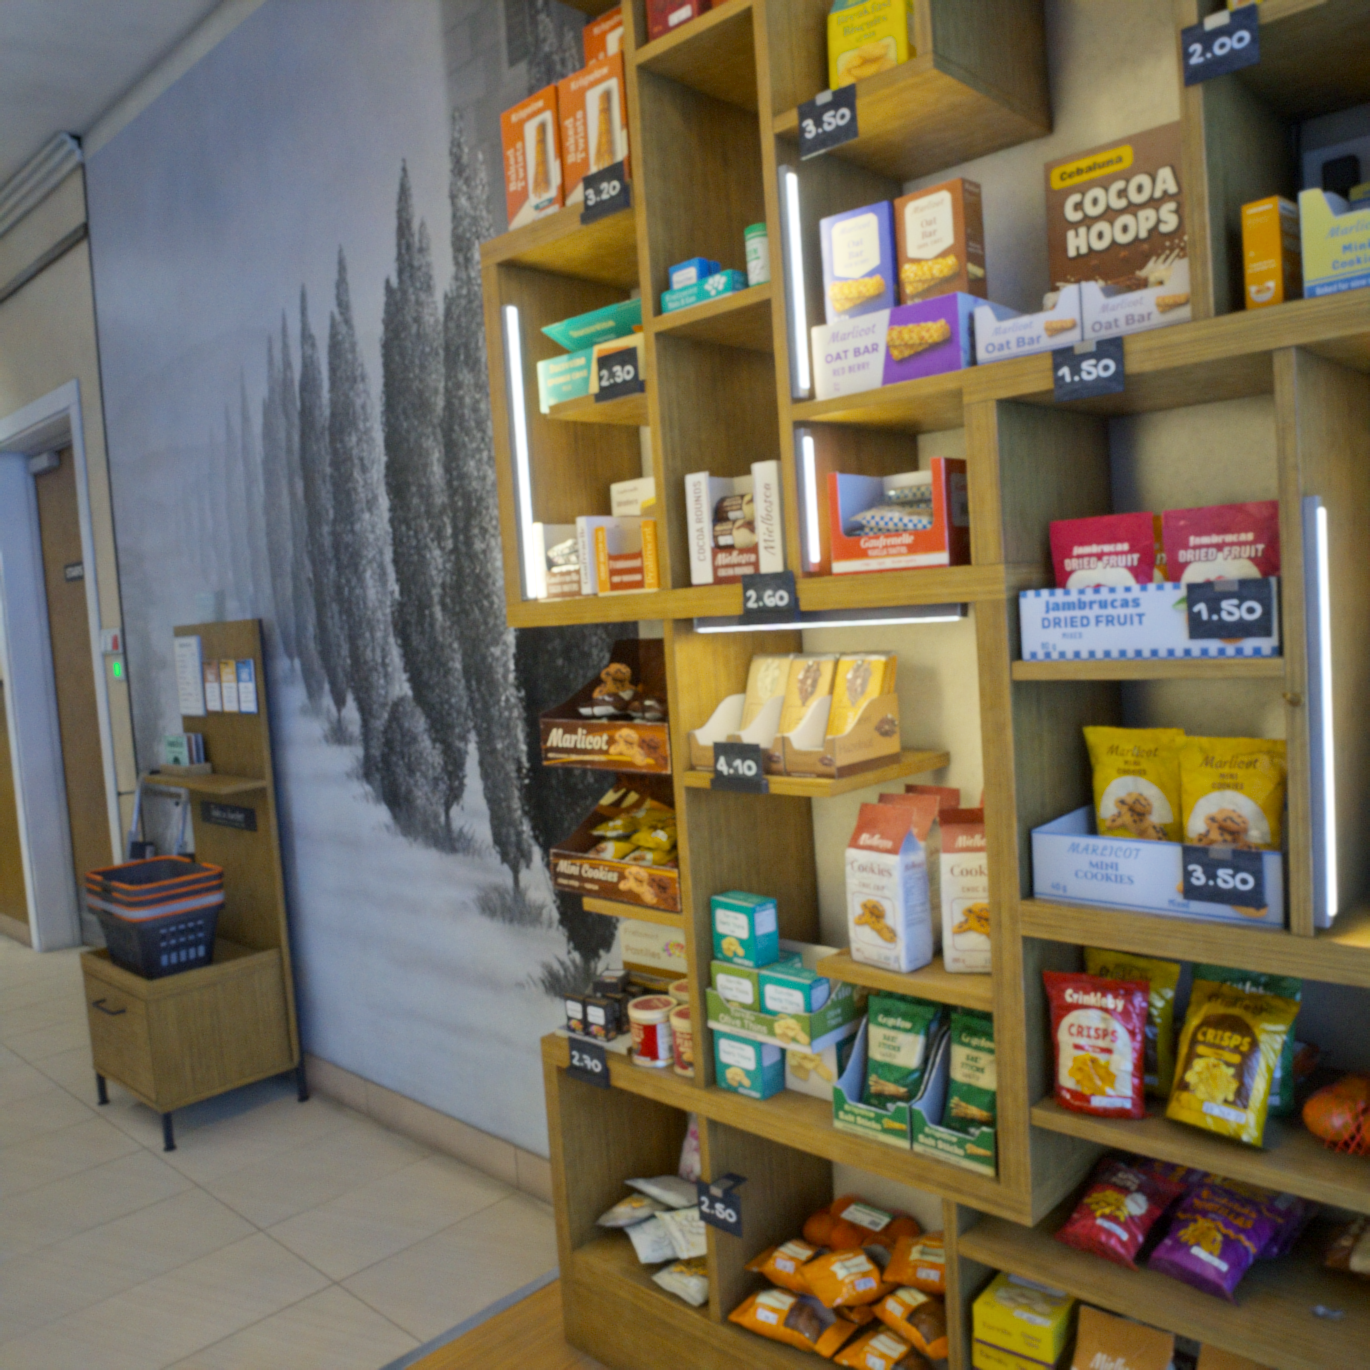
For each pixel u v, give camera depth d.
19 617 4.705
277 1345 2.024
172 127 3.242
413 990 2.776
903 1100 1.513
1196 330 1.116
